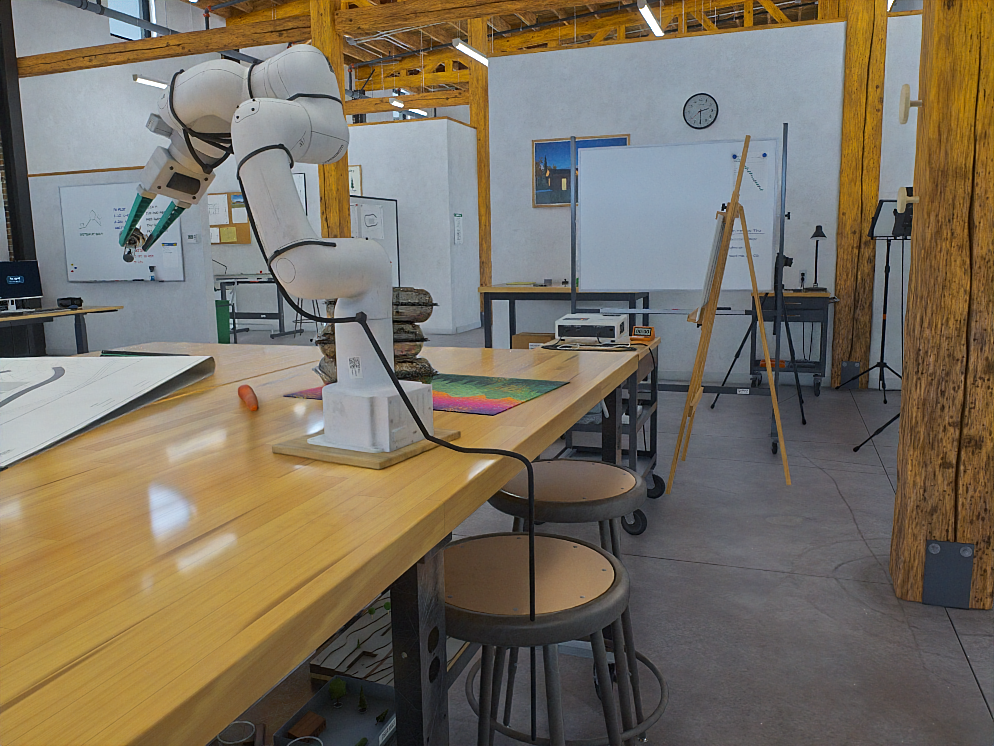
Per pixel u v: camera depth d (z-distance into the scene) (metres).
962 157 2.458
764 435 5.096
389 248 11.036
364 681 1.759
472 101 11.819
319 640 0.643
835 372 6.664
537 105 7.250
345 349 1.073
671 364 7.198
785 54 6.476
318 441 1.091
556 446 4.920
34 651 0.556
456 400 1.436
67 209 9.365
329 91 1.079
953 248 2.503
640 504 1.644
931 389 2.589
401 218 11.281
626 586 1.194
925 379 2.591
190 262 8.875
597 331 3.622
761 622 2.593
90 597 0.644
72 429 1.214
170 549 0.746
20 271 7.196
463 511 0.932
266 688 0.577
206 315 8.912
